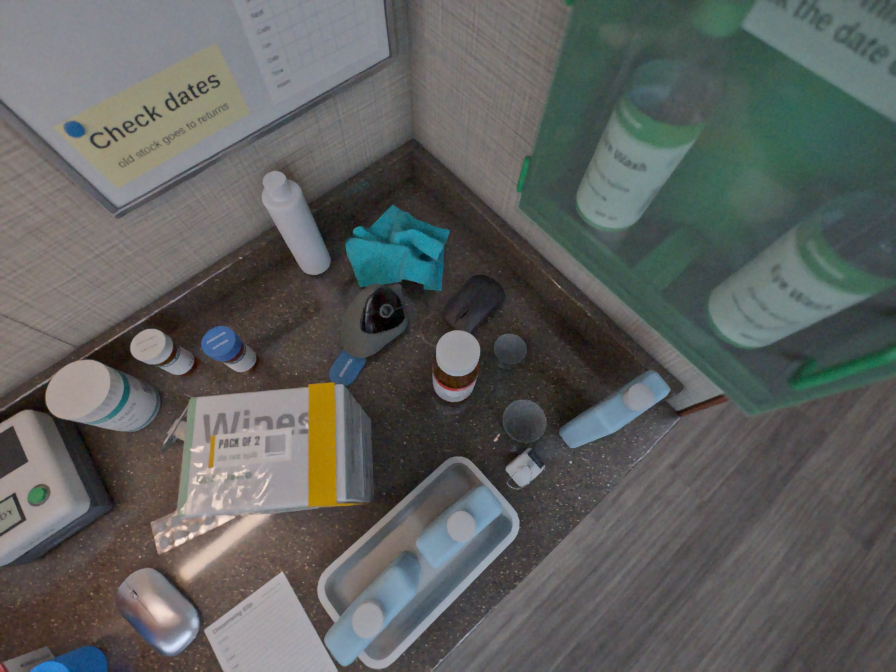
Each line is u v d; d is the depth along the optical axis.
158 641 0.474
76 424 0.575
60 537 0.507
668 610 1.301
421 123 0.640
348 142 0.602
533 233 0.593
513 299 0.648
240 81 0.431
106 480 0.550
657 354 0.547
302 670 0.480
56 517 0.471
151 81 0.379
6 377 0.516
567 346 0.622
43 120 0.350
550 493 0.551
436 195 0.707
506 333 0.628
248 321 0.630
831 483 1.437
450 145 0.617
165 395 0.590
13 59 0.312
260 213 0.591
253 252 0.609
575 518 0.540
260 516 0.537
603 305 0.572
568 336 0.627
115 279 0.516
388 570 0.390
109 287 0.519
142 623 0.479
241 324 0.628
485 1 0.411
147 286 0.555
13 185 0.379
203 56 0.392
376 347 0.593
